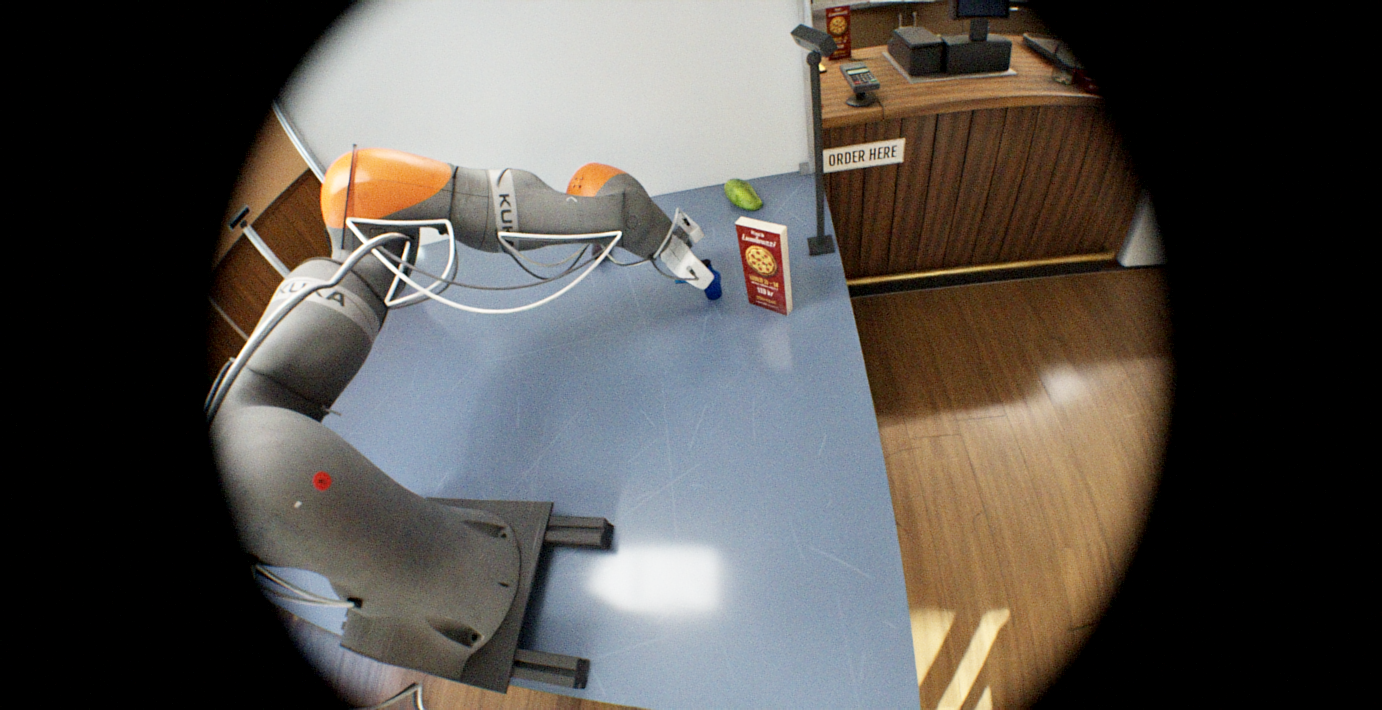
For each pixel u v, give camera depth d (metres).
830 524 0.626
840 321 0.866
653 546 0.668
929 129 1.382
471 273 1.359
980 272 1.826
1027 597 1.131
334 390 0.489
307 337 0.439
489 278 1.308
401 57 1.069
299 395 0.446
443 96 1.161
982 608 1.154
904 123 1.378
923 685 1.074
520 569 0.645
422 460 0.898
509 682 0.580
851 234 1.743
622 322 1.025
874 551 0.586
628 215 0.708
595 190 0.717
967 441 1.487
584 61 1.077
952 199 1.574
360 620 0.483
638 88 1.126
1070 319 1.678
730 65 1.062
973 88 1.286
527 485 0.796
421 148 1.294
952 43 1.296
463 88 1.142
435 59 1.077
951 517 1.343
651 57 1.061
